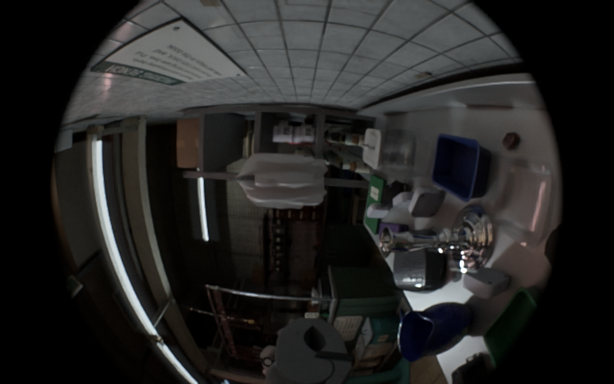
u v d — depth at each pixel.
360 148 1.415
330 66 0.346
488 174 0.248
